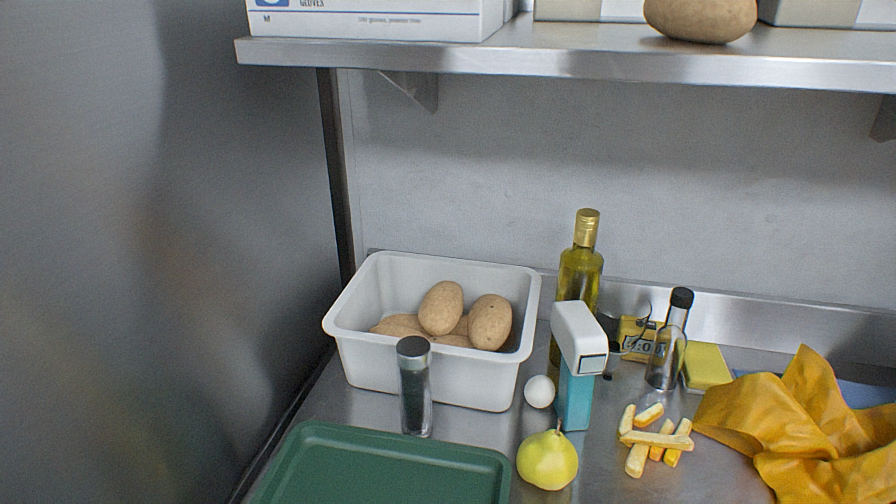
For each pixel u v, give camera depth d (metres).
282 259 0.751
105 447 0.473
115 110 0.445
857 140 0.719
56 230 0.404
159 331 0.525
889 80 0.402
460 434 0.718
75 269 0.424
